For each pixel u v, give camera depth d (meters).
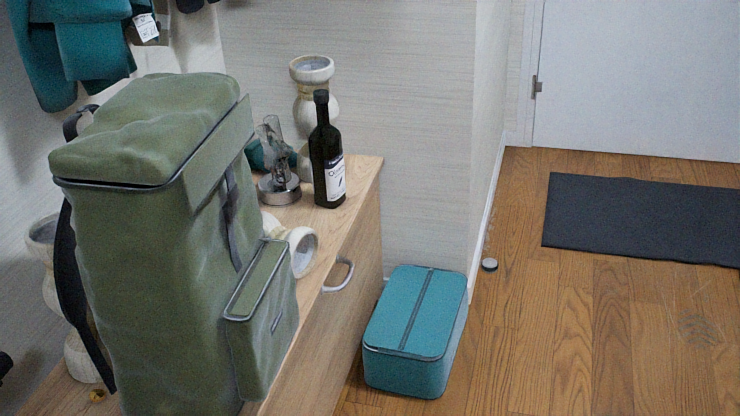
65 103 1.149
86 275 0.988
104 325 1.029
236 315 1.025
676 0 2.341
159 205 0.892
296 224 1.584
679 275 2.095
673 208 2.366
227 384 1.079
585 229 2.292
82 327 1.100
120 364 1.059
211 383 1.055
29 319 1.205
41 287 1.226
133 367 1.055
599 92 2.574
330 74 1.596
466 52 1.632
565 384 1.772
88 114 1.302
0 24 1.075
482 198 2.194
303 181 1.734
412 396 1.750
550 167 2.632
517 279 2.113
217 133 0.960
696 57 2.423
